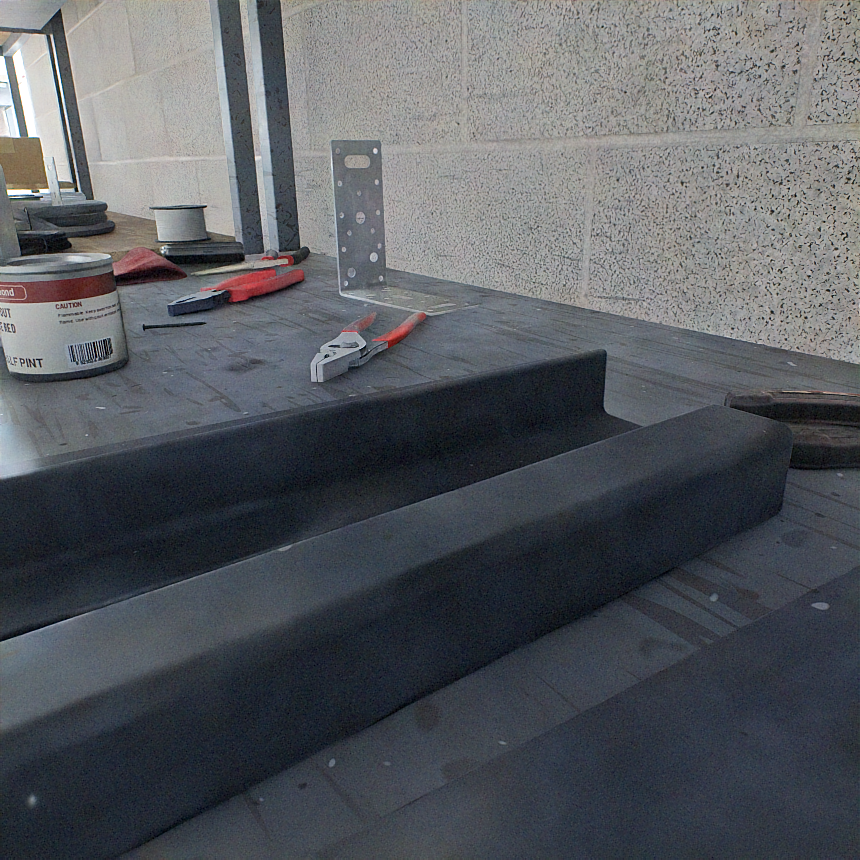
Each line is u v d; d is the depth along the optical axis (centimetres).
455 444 32.7
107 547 24.9
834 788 14.6
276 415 37.7
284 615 15.6
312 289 79.1
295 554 18.0
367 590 16.5
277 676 15.2
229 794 15.3
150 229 157.6
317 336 57.6
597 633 21.0
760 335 57.8
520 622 19.6
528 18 71.1
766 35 52.5
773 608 22.0
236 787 15.3
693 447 24.2
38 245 116.2
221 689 14.4
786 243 54.5
